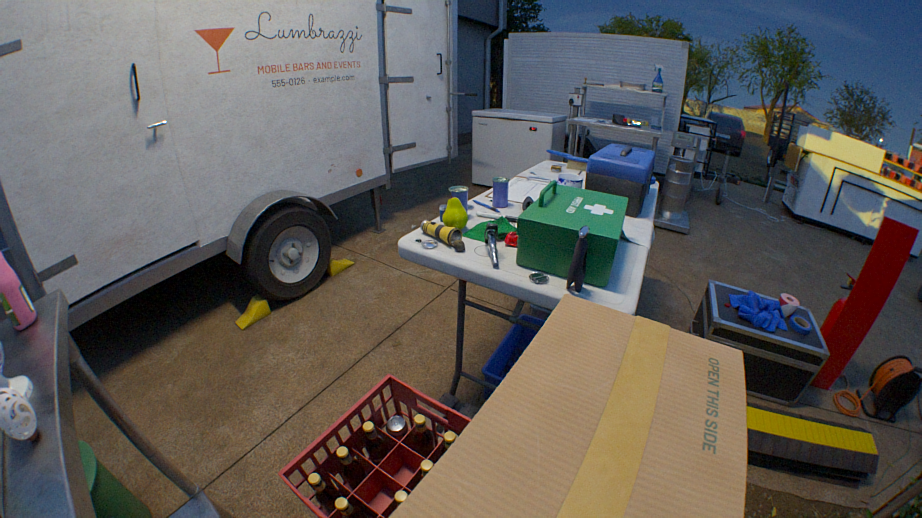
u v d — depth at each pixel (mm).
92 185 853
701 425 258
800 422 855
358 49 1888
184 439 948
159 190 1129
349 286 1974
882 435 743
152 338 1410
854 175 2471
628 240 896
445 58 2501
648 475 223
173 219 1218
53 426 155
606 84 3020
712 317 1191
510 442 263
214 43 1153
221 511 677
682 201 2712
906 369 734
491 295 1916
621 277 725
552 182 822
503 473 237
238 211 1538
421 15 2172
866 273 846
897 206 2177
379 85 2138
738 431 244
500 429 275
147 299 1718
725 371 314
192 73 1119
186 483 581
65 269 795
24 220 607
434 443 934
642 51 2972
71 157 744
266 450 991
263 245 1542
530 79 3767
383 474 758
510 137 3270
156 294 1777
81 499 125
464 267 774
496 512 207
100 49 712
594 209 768
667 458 234
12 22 340
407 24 2117
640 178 981
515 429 275
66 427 172
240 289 1897
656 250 2419
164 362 1278
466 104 5836
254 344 1479
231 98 1329
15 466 98
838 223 2776
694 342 361
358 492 708
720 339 1163
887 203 2265
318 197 1982
